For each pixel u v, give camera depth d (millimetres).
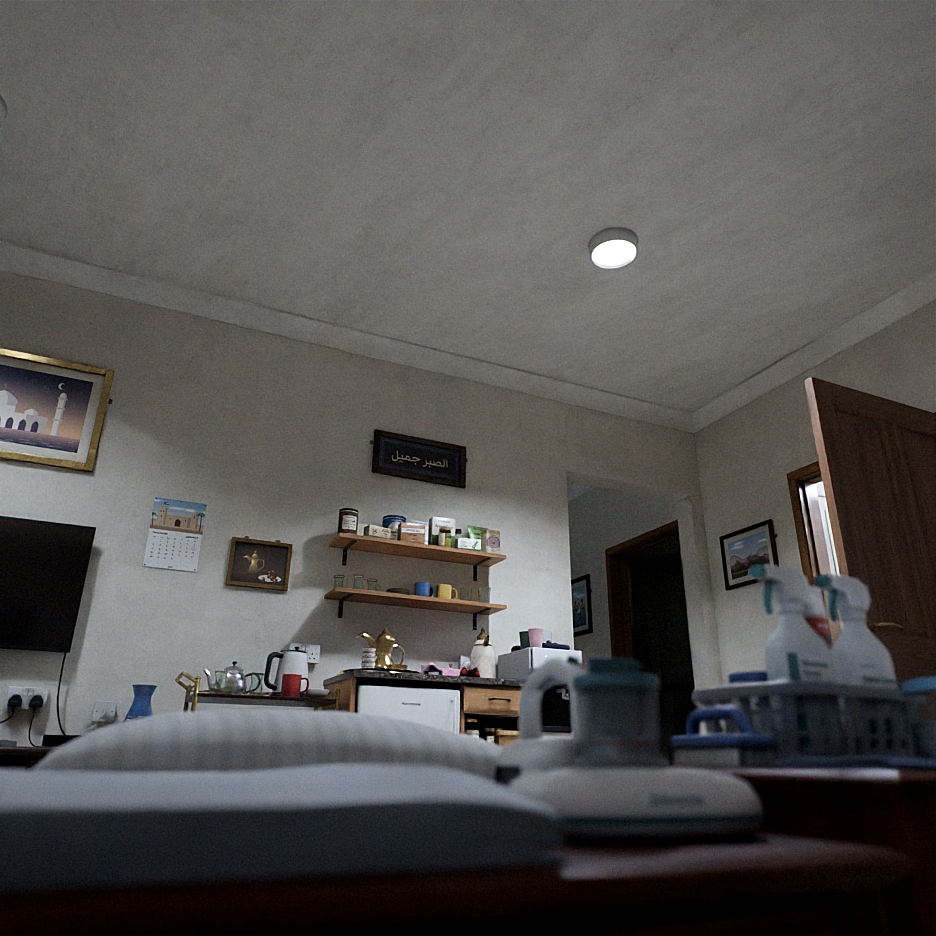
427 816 453
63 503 3341
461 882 435
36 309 3583
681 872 496
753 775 773
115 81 2693
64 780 438
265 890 393
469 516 4218
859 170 3050
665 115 2803
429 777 505
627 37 2504
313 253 3596
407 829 444
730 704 967
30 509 3276
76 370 3553
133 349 3720
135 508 3465
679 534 5042
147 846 386
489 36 2507
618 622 5733
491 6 2407
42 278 3635
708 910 529
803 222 3346
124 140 2951
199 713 962
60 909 351
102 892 366
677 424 5163
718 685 4561
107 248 3580
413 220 3367
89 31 2509
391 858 435
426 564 4002
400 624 3823
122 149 2995
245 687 3182
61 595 3158
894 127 2842
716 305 3960
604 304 3965
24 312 3555
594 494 6289
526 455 4537
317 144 2957
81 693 3120
